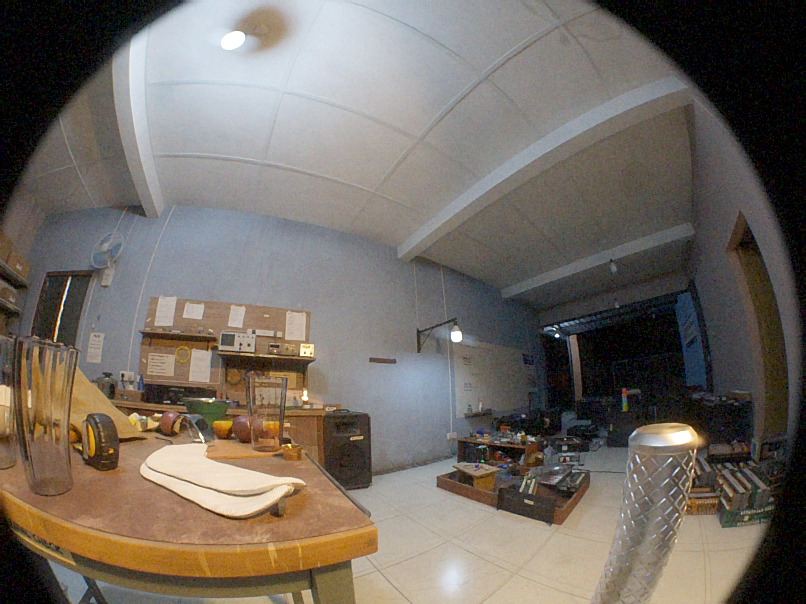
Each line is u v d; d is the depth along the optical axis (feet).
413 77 3.037
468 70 2.639
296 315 8.172
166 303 5.680
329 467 6.761
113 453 0.469
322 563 0.440
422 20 1.398
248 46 1.435
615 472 5.055
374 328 9.857
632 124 1.921
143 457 0.717
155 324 5.426
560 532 3.284
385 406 9.617
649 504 0.264
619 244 8.022
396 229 9.687
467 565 3.026
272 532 0.451
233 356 6.118
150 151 2.986
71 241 2.902
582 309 15.330
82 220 3.098
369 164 6.078
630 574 0.226
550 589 1.913
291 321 8.051
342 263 9.482
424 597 2.362
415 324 11.019
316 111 3.908
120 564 0.169
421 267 11.811
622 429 7.186
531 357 16.767
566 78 1.934
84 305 3.693
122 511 0.288
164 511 0.386
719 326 3.922
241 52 1.527
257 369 7.233
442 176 6.548
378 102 3.818
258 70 2.219
